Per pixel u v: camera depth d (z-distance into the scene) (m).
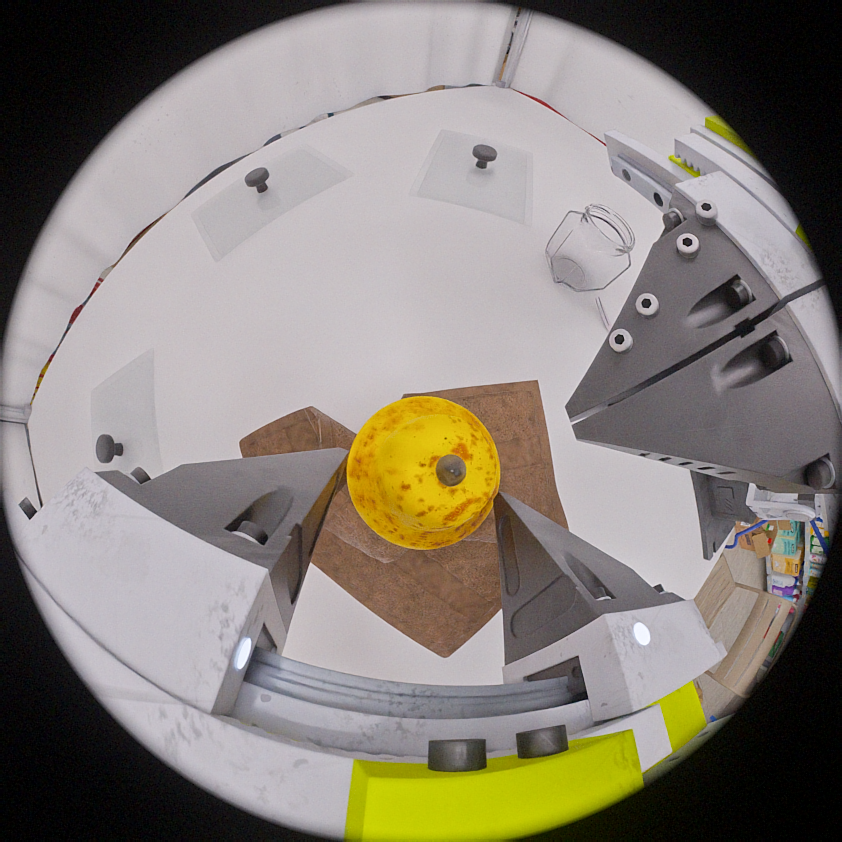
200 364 0.230
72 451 0.199
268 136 0.271
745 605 1.014
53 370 0.205
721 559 0.570
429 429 0.064
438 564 0.221
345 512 0.191
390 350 0.244
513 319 0.256
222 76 0.116
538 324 0.257
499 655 0.217
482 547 0.225
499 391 0.242
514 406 0.241
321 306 0.245
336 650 0.208
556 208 0.283
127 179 0.150
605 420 0.061
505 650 0.058
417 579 0.219
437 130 0.294
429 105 0.307
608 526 0.239
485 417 0.238
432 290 0.253
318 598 0.214
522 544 0.074
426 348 0.246
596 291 0.269
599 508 0.240
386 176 0.271
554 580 0.055
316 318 0.243
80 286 0.200
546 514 0.222
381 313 0.247
